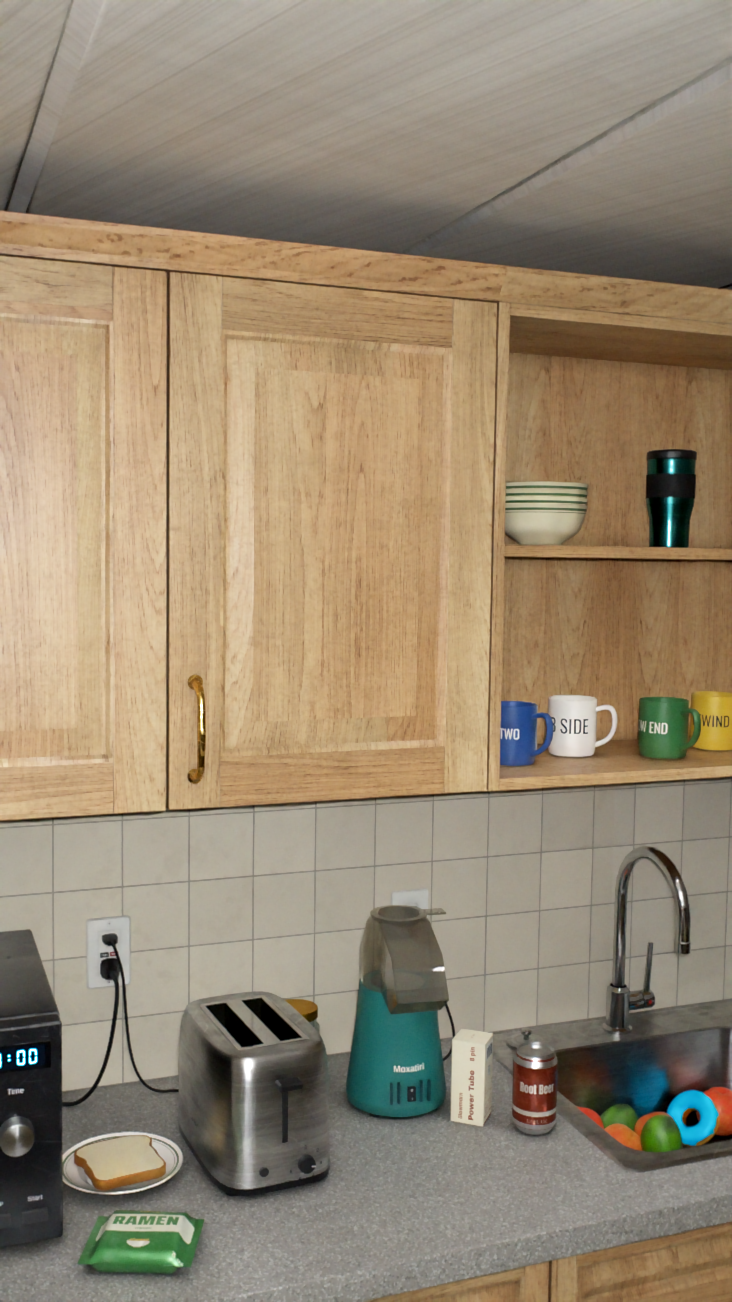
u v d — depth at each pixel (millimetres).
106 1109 1889
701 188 1596
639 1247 1664
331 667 1720
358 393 1702
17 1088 1475
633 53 1175
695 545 2260
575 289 1792
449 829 2156
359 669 1735
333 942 2094
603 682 2213
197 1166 1717
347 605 1721
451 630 1779
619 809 2277
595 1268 1650
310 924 2076
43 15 1108
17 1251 1503
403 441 1732
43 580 1571
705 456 2253
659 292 1836
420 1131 1831
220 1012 1822
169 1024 2002
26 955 1722
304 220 1777
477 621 1793
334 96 1295
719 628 2294
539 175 1544
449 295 1737
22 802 1583
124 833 1952
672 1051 2218
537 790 2212
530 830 2213
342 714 1731
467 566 1781
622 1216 1603
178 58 1200
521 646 2149
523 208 1698
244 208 1719
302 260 1643
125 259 1573
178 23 1121
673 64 1200
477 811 2172
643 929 2317
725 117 1339
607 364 2166
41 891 1912
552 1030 2223
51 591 1576
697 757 2050
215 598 1652
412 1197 1642
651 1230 1620
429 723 1785
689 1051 2231
